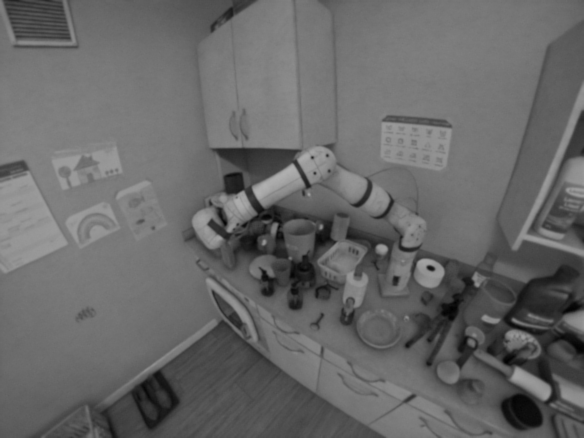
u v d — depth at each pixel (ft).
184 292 4.237
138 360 3.436
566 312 1.481
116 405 2.901
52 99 1.573
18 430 1.542
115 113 2.284
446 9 1.367
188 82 3.031
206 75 2.928
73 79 1.680
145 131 2.763
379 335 1.896
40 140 1.605
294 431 2.832
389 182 2.867
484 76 1.468
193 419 2.947
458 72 1.626
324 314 2.282
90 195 2.324
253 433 2.800
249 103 2.613
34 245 1.767
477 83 1.548
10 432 1.452
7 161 1.370
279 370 4.076
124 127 2.467
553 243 1.102
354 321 2.143
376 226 3.324
